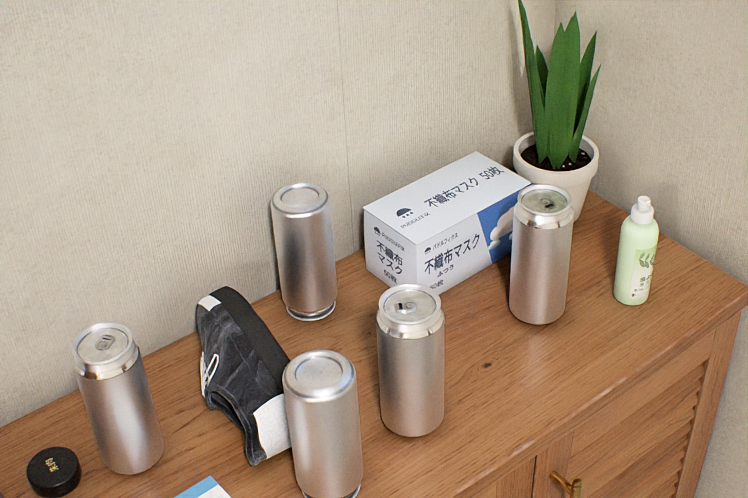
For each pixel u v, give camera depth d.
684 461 1.349
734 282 1.206
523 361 1.117
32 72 0.912
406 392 0.989
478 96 1.310
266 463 1.017
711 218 1.240
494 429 1.039
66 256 1.034
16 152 0.941
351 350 1.145
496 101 1.336
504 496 1.060
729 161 1.178
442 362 0.992
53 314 1.058
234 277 1.197
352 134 1.204
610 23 1.249
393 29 1.164
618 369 1.099
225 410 1.049
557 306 1.145
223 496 0.984
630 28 1.224
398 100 1.224
